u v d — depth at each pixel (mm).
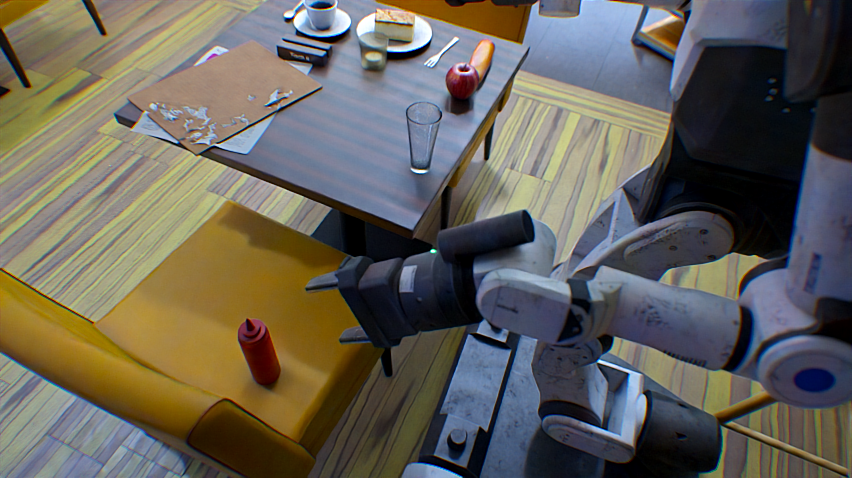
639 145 2359
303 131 1174
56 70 2461
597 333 538
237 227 1360
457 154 1155
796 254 476
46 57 2516
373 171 1110
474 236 556
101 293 1760
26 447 1457
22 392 1548
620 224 867
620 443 1213
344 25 1417
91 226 1925
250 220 1376
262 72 1289
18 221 1922
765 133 581
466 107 1256
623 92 2594
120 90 2400
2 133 2191
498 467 1322
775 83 529
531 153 2291
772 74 523
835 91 419
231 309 1214
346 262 654
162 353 1140
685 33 669
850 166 398
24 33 2622
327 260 1312
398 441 1516
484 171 2208
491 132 2131
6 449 1452
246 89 1245
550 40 2846
